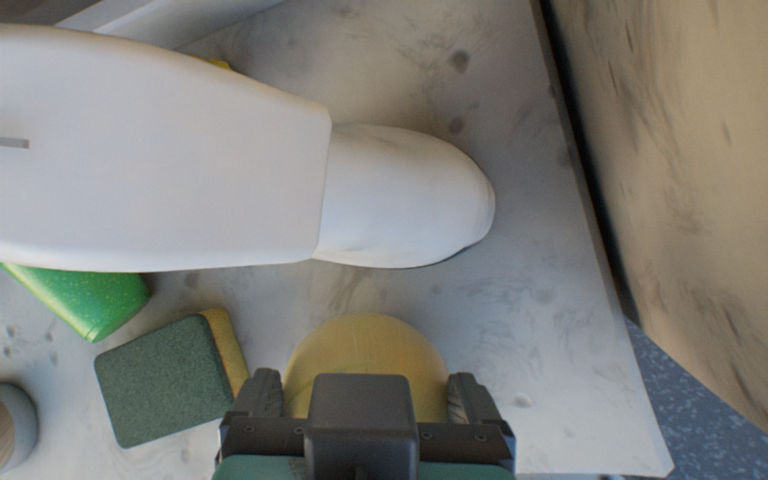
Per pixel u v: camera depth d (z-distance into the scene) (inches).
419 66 11.74
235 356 13.18
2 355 16.95
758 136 3.99
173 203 2.13
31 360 16.46
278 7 13.08
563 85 12.40
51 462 16.14
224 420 7.78
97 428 15.44
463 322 11.41
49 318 16.16
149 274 14.69
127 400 13.41
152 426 13.11
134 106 1.99
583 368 10.54
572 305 10.60
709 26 4.30
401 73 11.89
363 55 12.24
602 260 10.48
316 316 12.74
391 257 7.07
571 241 10.60
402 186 6.20
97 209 1.97
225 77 2.29
